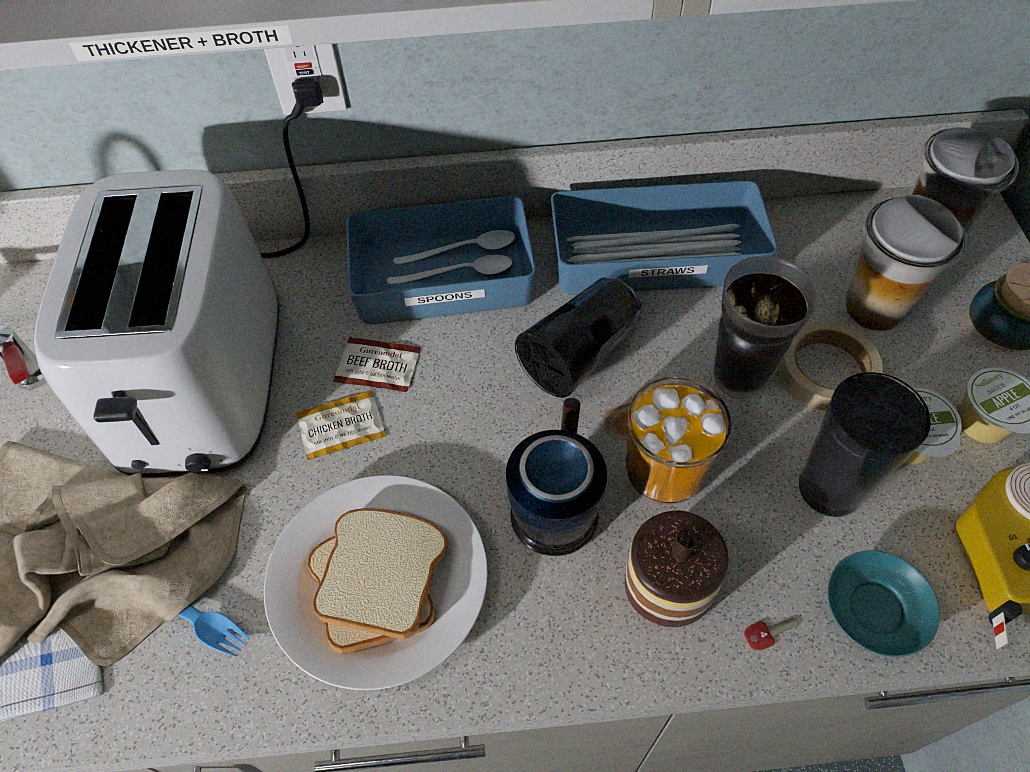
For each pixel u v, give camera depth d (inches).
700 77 36.49
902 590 30.29
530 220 41.48
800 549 31.67
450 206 39.07
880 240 33.24
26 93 33.97
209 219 31.56
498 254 40.07
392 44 33.75
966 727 51.25
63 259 30.60
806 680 29.01
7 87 33.66
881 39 35.71
